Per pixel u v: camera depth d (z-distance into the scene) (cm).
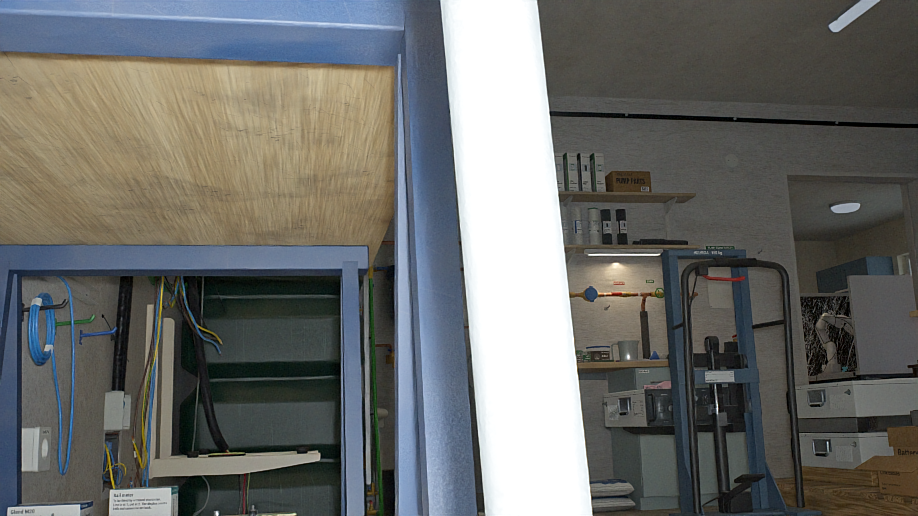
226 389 366.9
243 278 372.3
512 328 19.7
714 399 308.9
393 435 464.2
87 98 75.7
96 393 230.2
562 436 19.4
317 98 77.6
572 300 538.3
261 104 78.5
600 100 567.4
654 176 563.9
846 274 998.5
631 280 547.6
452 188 51.9
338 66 70.9
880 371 739.2
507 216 20.1
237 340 366.9
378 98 78.1
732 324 553.9
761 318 558.2
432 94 54.1
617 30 470.8
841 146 592.6
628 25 465.3
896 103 597.0
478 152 20.6
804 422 360.7
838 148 591.9
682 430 302.3
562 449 19.3
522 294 19.8
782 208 575.7
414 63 54.7
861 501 295.4
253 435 360.8
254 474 362.2
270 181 102.9
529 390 19.4
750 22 466.3
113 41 55.9
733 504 291.0
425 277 49.6
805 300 853.4
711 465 478.7
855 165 591.7
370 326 399.3
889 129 601.9
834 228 998.7
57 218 116.7
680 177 567.0
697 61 515.5
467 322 524.1
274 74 72.0
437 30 55.8
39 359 163.8
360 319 382.1
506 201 20.2
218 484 356.4
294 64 70.2
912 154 601.4
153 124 82.6
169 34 55.2
